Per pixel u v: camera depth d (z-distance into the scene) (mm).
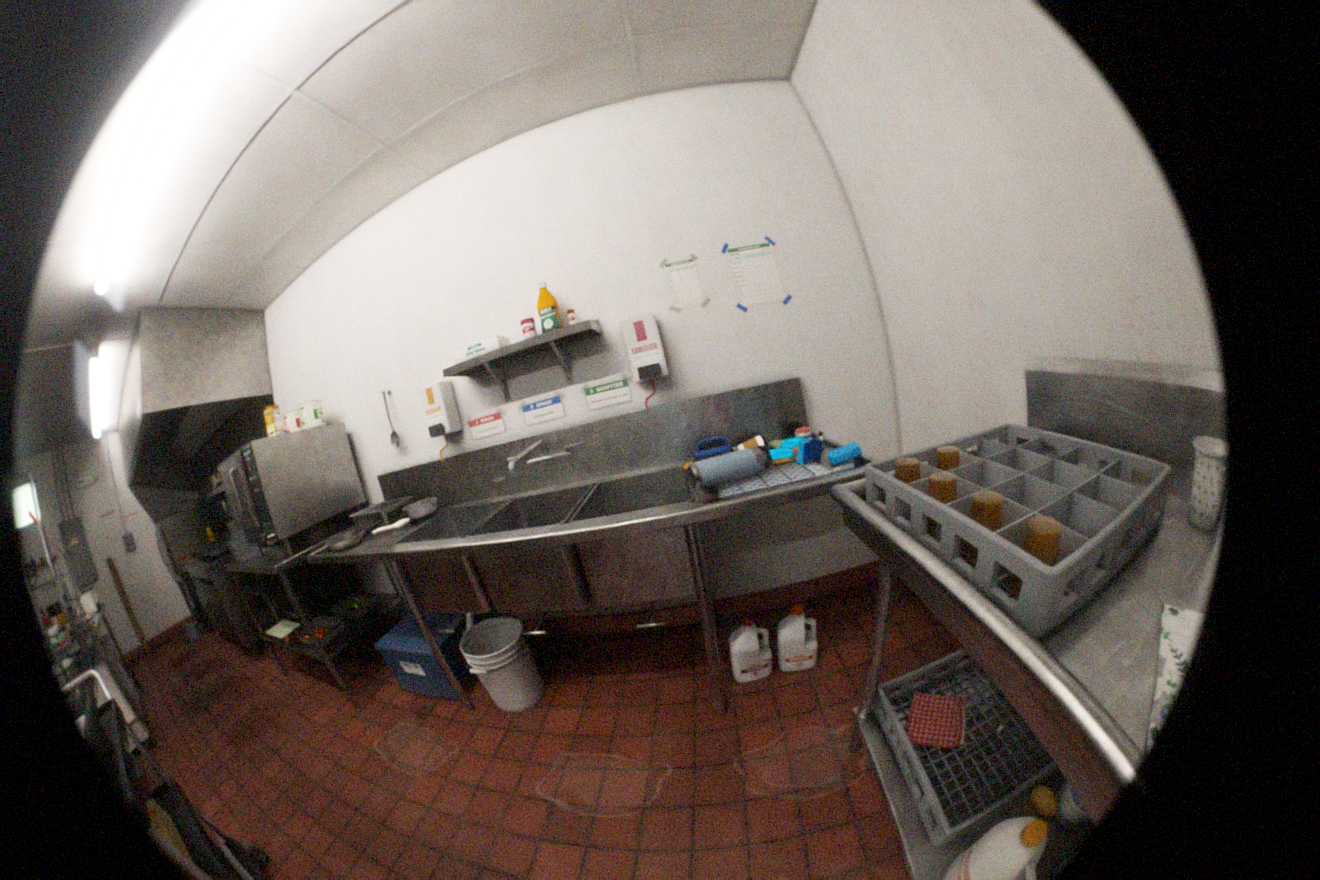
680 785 823
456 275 1547
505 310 1546
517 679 1288
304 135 721
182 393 1126
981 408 784
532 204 1426
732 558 1608
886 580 605
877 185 943
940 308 878
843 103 842
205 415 1891
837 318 1328
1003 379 654
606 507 1492
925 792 337
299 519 1325
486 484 1668
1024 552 218
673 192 1329
